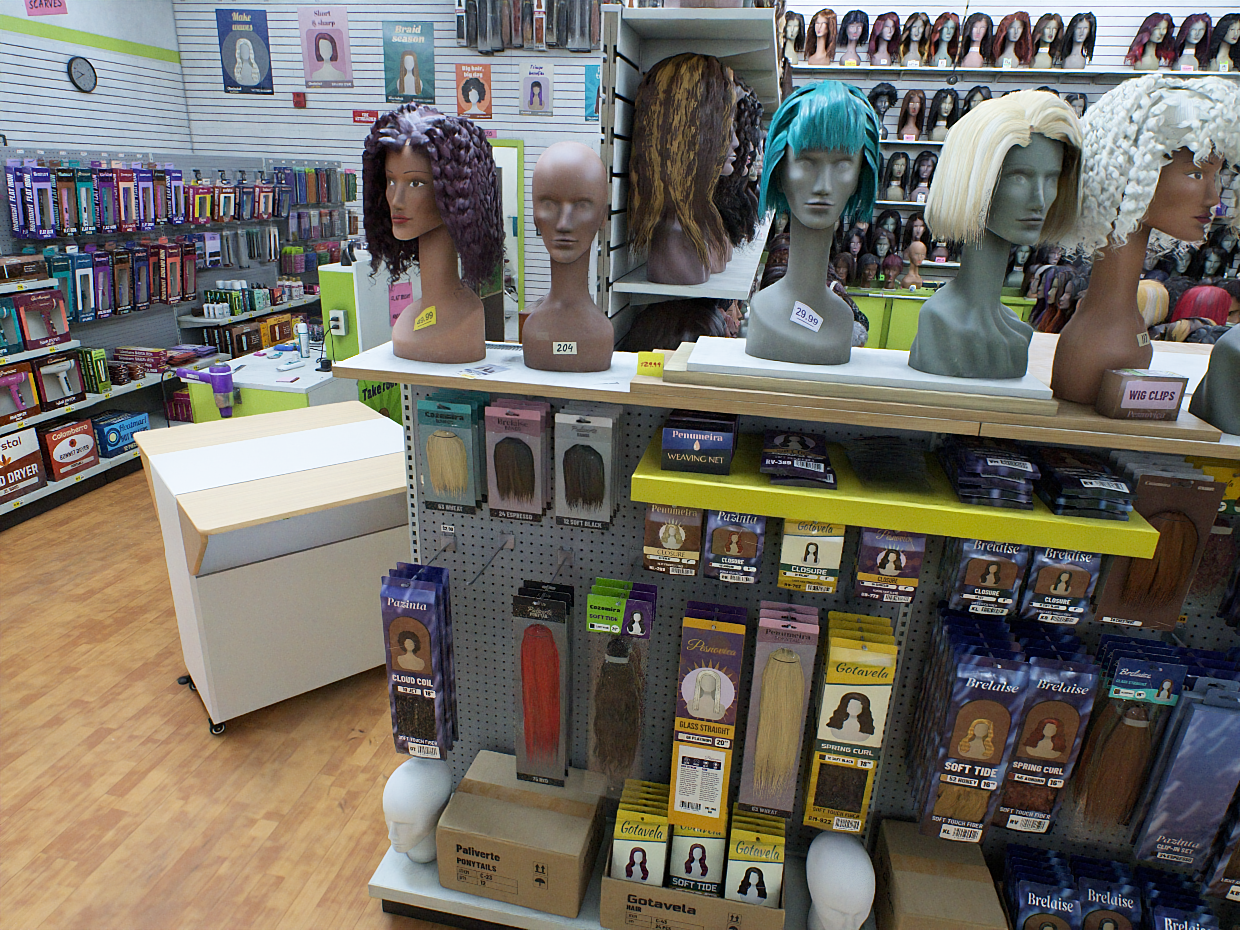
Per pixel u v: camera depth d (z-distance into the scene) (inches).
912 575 60.76
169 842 88.25
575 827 74.85
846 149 51.46
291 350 161.29
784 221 304.63
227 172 233.57
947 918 66.21
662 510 63.11
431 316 63.41
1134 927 67.94
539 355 61.76
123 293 191.65
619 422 67.79
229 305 223.84
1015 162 49.46
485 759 83.04
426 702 73.50
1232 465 58.12
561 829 74.56
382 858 87.31
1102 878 69.70
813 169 52.09
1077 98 272.34
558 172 55.69
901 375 55.06
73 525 162.10
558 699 70.26
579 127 316.08
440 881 76.91
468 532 77.13
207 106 343.12
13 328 157.87
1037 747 63.72
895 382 54.22
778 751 67.30
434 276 62.63
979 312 54.94
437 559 78.90
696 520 62.59
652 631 76.82
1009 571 58.85
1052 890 68.27
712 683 66.49
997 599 59.90
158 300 207.66
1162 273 265.30
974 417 53.11
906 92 289.77
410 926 79.64
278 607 103.26
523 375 60.45
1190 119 48.88
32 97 274.55
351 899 82.30
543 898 74.43
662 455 58.57
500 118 320.87
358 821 92.08
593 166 56.51
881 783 77.54
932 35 276.00
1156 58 265.49
